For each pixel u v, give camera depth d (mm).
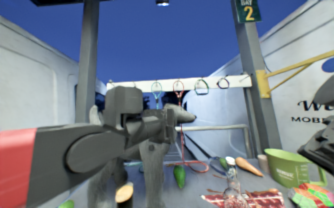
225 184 430
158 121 198
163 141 211
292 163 380
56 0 1101
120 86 141
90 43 736
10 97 558
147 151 317
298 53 603
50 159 66
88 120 677
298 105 587
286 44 662
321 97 105
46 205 661
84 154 78
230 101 1180
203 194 384
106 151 94
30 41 689
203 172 515
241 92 1023
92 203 297
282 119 660
